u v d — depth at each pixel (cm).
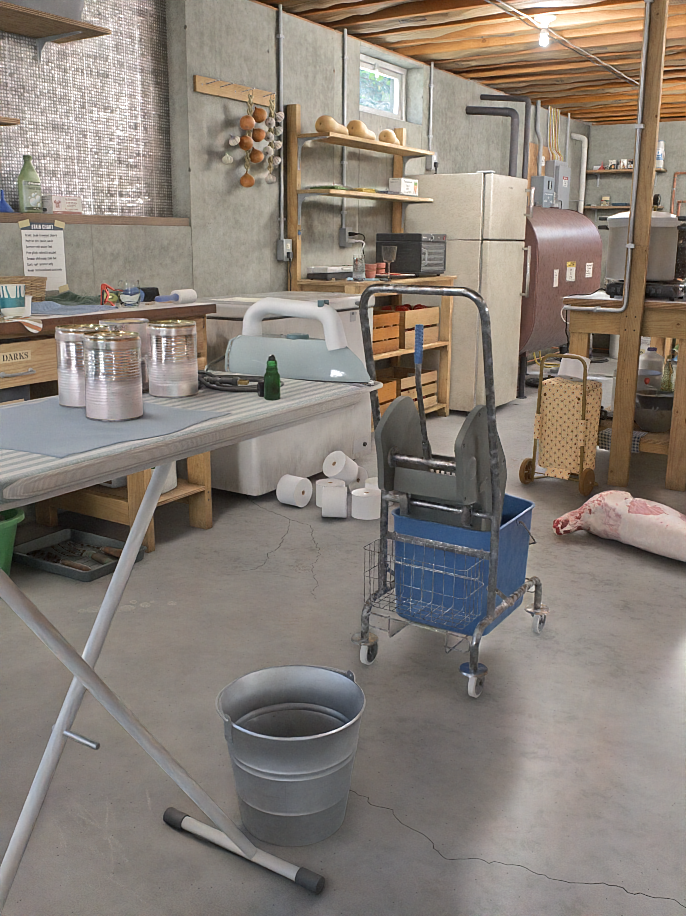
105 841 165.8
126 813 174.1
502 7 448.5
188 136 398.3
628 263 385.7
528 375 749.1
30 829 120.7
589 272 693.9
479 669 216.1
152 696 219.2
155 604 274.7
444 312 555.4
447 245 553.9
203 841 166.2
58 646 112.9
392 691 222.6
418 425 229.6
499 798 179.7
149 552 319.8
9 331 251.4
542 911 148.9
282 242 462.3
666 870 158.7
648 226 379.7
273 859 157.5
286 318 376.4
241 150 430.2
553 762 192.2
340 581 294.4
